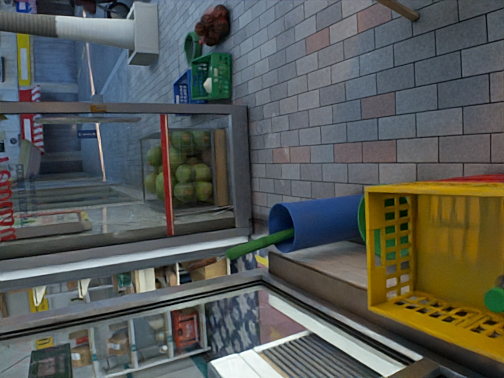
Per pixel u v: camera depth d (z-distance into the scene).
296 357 1.234
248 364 1.209
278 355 1.254
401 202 1.445
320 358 1.225
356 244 1.728
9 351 3.139
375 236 1.382
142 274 2.493
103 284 3.530
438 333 0.734
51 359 1.039
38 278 2.165
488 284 0.807
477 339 0.686
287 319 2.358
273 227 1.546
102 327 3.544
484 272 0.815
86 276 2.291
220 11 2.698
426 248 0.957
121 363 3.649
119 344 3.326
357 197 1.593
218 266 2.832
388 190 0.830
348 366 1.170
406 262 1.403
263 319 2.656
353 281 1.233
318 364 1.198
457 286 0.880
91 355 3.153
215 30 2.749
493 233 0.791
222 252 2.766
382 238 0.923
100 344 3.542
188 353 3.614
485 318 0.783
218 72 2.746
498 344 0.656
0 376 3.105
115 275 2.945
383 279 0.926
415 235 0.984
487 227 0.803
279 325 2.456
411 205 0.972
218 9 2.696
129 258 2.363
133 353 3.348
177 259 2.597
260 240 1.473
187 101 3.682
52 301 3.309
